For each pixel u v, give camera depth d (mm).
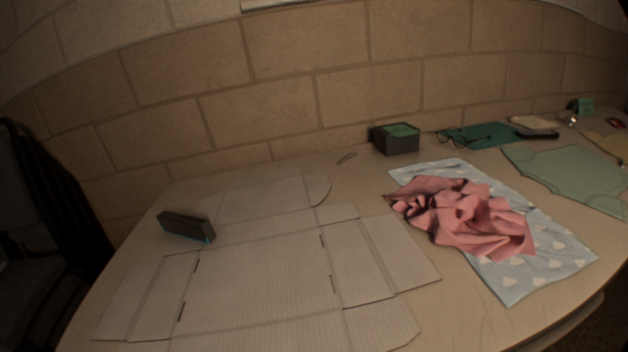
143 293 395
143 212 929
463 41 762
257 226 527
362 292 342
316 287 363
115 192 867
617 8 670
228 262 440
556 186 461
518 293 287
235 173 820
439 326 279
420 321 290
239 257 448
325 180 666
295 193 629
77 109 695
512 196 470
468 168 602
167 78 704
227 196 674
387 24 713
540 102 920
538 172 524
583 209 387
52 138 723
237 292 376
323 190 620
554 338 692
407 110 867
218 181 784
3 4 436
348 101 823
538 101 916
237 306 352
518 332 244
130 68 669
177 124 780
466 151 696
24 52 553
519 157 604
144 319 346
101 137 756
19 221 572
